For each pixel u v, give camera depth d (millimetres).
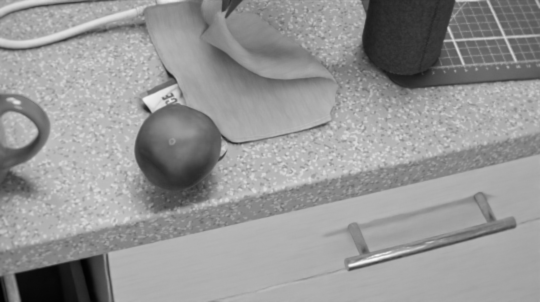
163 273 807
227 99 762
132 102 755
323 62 798
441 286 1015
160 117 663
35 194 693
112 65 778
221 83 773
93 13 814
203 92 760
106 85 764
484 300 1089
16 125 731
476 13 848
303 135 747
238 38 787
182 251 788
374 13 758
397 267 942
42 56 778
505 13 852
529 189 902
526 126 773
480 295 1072
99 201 694
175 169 657
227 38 727
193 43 798
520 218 946
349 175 730
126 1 826
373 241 882
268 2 838
